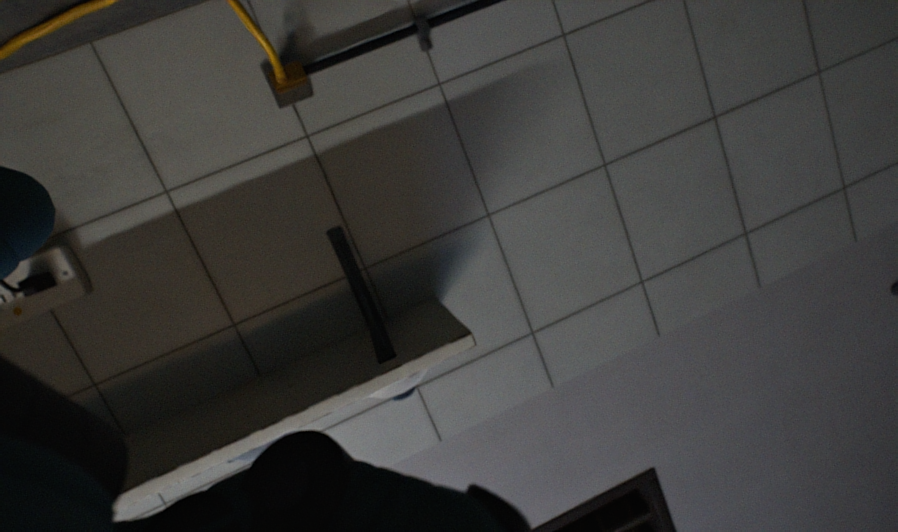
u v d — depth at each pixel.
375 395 0.648
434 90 0.741
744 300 0.892
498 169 0.775
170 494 0.754
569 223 0.809
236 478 0.072
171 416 0.729
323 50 0.706
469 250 0.785
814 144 0.870
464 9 0.708
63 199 0.673
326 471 0.068
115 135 0.674
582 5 0.763
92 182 0.676
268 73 0.692
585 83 0.781
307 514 0.065
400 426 0.805
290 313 0.748
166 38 0.668
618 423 0.881
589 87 0.783
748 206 0.864
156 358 0.723
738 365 0.909
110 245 0.691
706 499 0.939
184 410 0.732
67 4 0.552
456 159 0.761
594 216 0.815
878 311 0.950
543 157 0.785
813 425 0.960
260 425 0.565
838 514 1.003
